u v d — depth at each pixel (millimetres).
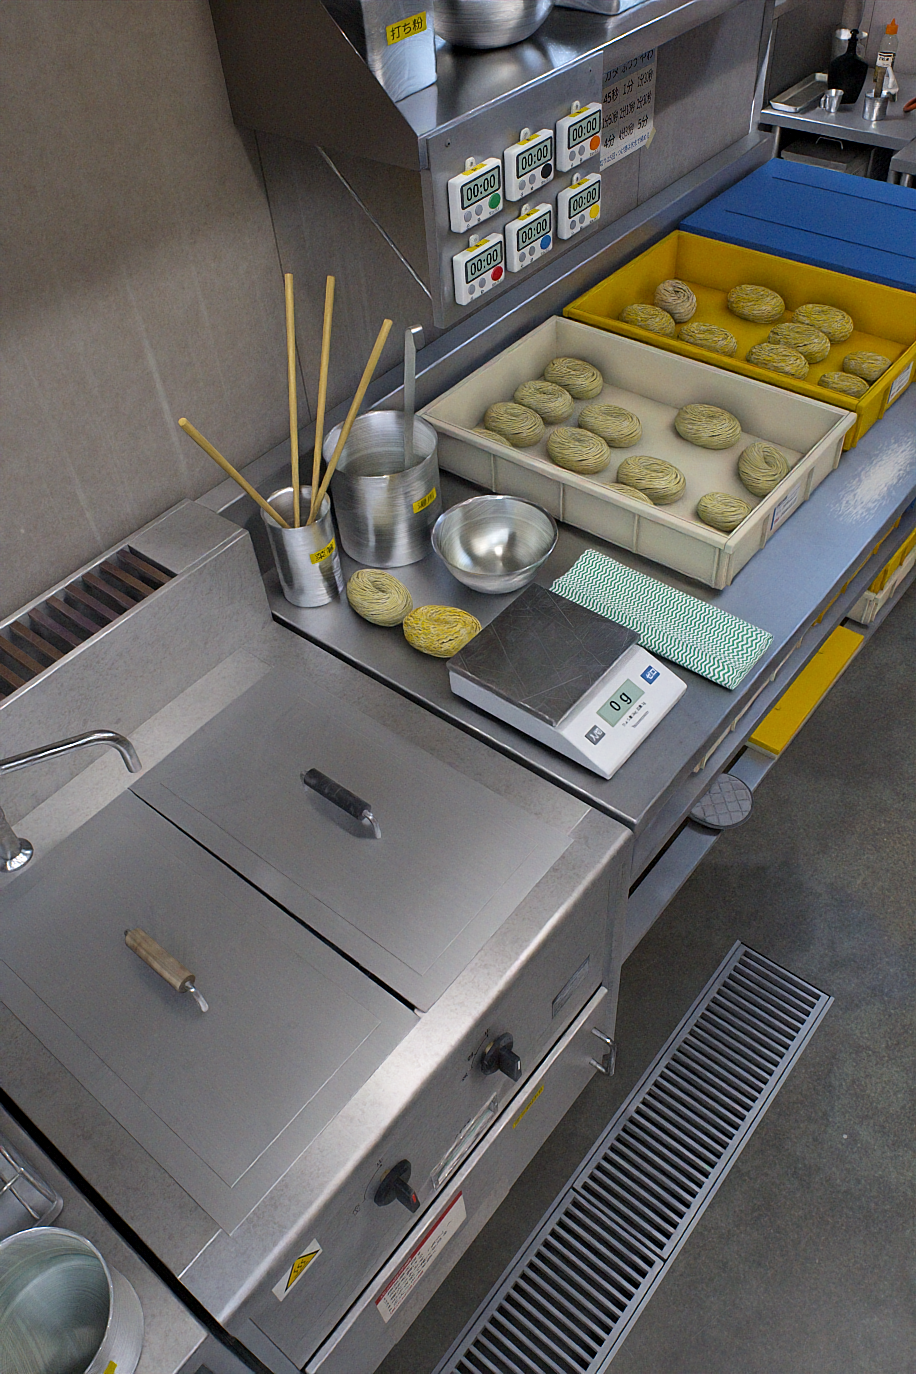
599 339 1805
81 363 1235
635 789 1260
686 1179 1702
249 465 1515
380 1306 1271
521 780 1280
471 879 1183
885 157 3834
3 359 1156
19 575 1297
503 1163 1442
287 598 1526
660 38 1347
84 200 1148
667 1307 1576
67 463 1281
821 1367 1509
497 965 1114
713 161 2163
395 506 1486
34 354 1182
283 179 1348
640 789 1259
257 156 1301
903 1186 1670
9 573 1284
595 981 1454
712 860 2112
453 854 1208
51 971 1137
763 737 2076
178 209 1246
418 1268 1332
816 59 3767
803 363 1792
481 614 1487
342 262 1494
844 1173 1690
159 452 1385
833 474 1656
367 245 1518
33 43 1032
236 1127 1009
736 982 2067
